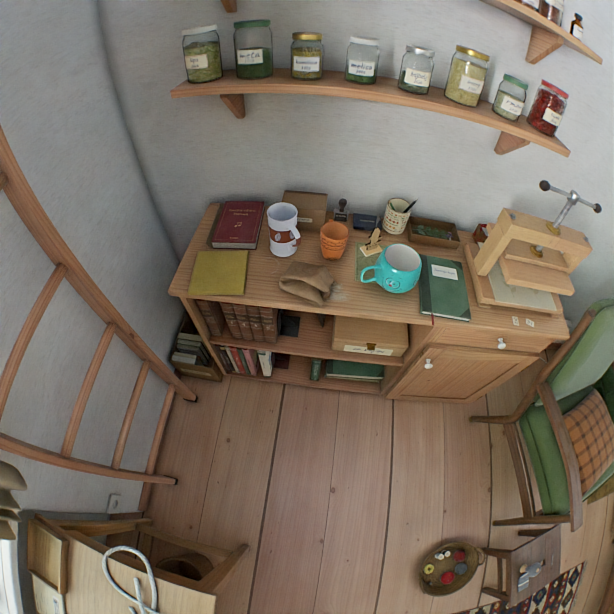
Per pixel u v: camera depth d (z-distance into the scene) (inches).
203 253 34.61
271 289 32.28
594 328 26.45
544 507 30.25
